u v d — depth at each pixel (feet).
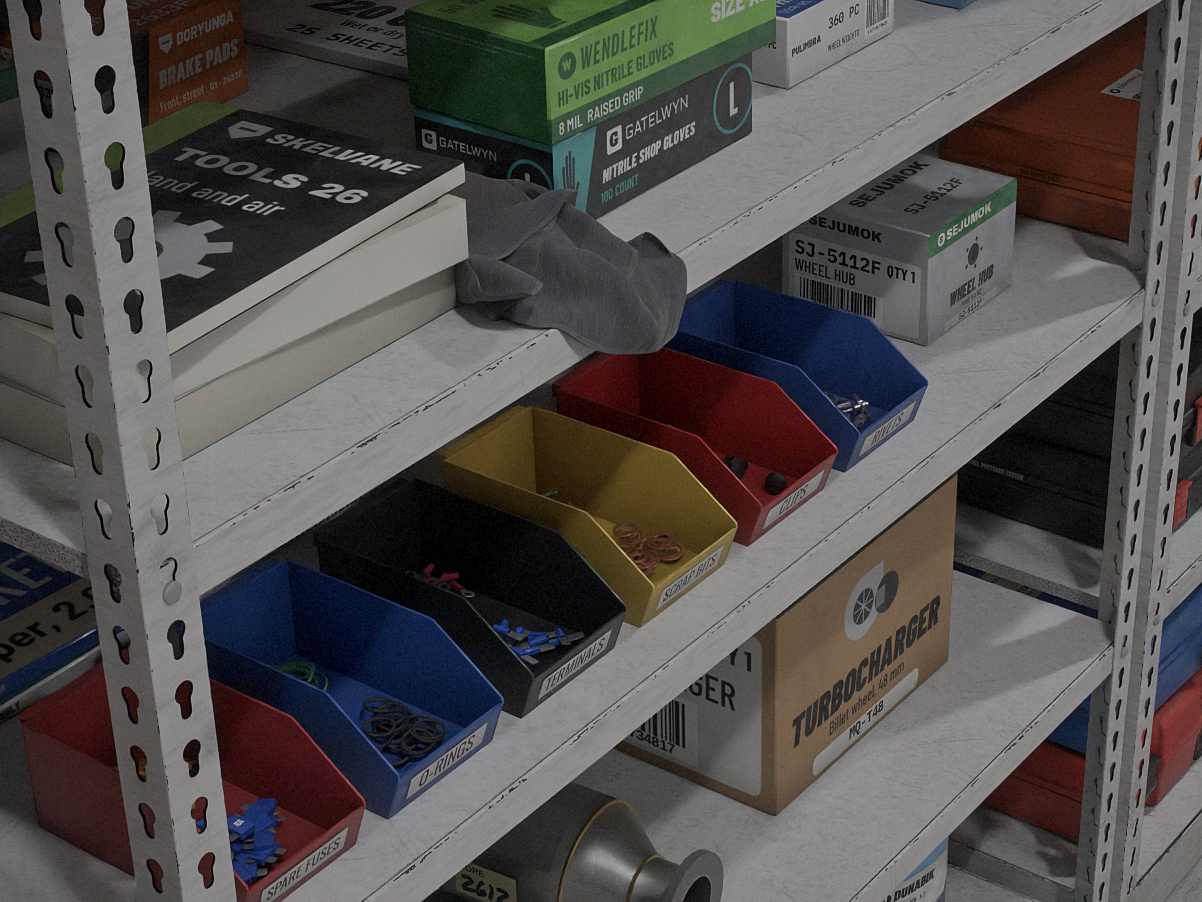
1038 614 8.101
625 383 6.553
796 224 5.590
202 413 4.530
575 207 5.252
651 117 5.467
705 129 5.654
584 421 6.297
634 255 5.166
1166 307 7.562
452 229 4.898
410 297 4.923
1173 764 9.142
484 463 6.141
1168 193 7.241
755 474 6.423
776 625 6.888
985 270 7.201
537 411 6.233
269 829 5.111
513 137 5.271
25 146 5.447
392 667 5.550
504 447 6.191
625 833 6.583
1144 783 8.507
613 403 6.534
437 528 5.957
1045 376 6.917
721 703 7.148
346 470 4.538
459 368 4.815
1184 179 7.345
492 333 4.943
